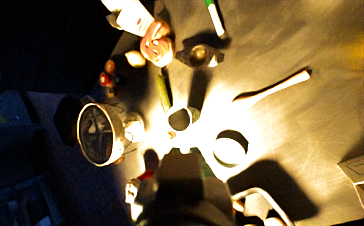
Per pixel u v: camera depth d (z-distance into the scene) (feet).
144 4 1.740
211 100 1.429
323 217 1.093
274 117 1.178
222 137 1.409
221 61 1.231
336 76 0.987
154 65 1.754
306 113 1.078
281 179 1.198
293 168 1.150
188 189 0.266
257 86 1.217
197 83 1.489
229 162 1.366
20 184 11.573
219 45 1.342
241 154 1.288
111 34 5.947
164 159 0.343
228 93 1.340
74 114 2.007
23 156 11.488
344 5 0.944
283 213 1.036
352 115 0.968
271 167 1.224
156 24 1.516
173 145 1.722
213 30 1.358
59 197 10.690
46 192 11.908
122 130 1.423
